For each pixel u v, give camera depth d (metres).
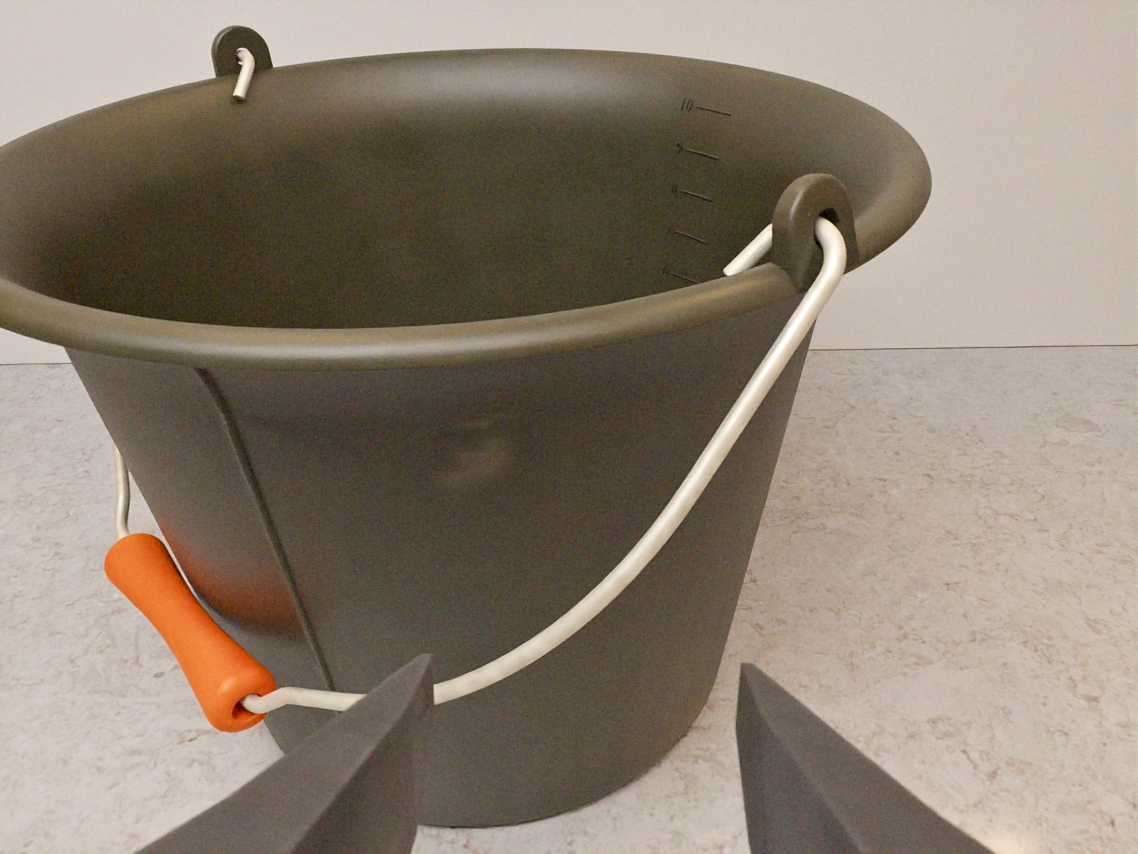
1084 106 0.596
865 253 0.234
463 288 0.490
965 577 0.479
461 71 0.452
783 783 0.099
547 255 0.479
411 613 0.278
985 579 0.478
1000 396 0.630
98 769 0.392
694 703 0.384
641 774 0.384
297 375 0.219
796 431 0.600
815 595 0.471
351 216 0.458
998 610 0.459
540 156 0.459
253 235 0.429
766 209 0.388
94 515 0.542
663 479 0.270
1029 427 0.597
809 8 0.567
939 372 0.660
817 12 0.568
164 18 0.573
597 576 0.282
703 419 0.265
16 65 0.588
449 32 0.576
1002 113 0.599
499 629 0.285
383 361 0.193
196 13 0.571
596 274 0.474
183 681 0.432
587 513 0.263
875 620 0.455
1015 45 0.576
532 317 0.200
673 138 0.426
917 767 0.383
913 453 0.575
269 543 0.268
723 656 0.438
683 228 0.436
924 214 0.635
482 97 0.453
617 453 0.253
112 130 0.371
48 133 0.347
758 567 0.490
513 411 0.233
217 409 0.237
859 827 0.084
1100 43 0.575
